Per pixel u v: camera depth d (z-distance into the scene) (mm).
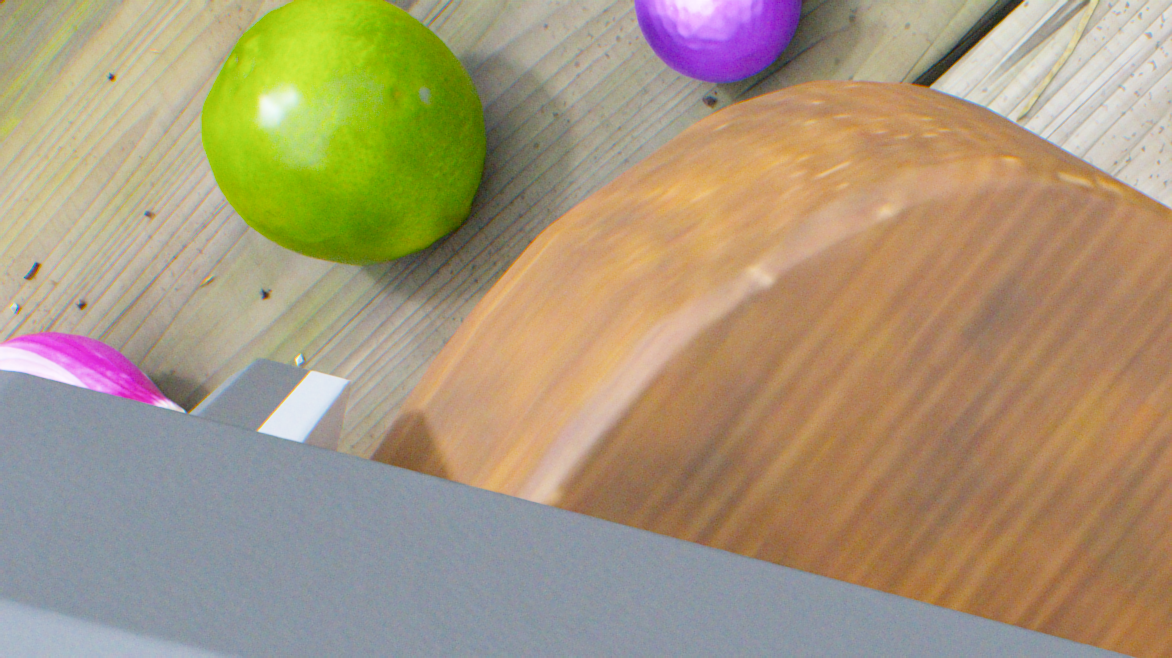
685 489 127
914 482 132
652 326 126
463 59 542
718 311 125
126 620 66
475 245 534
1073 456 134
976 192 127
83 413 81
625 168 518
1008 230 128
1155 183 462
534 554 82
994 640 89
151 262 579
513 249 529
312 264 555
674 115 514
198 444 82
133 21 593
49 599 66
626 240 140
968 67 484
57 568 68
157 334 575
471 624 75
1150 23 467
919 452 131
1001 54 481
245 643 68
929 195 126
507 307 147
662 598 82
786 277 125
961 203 127
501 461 131
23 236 601
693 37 474
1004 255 129
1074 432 134
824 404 128
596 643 76
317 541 77
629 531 88
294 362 554
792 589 88
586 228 147
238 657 67
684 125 513
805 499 130
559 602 79
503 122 535
